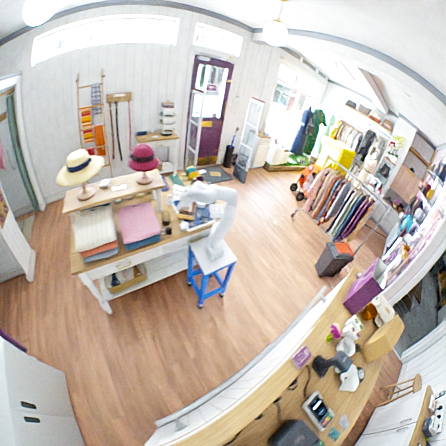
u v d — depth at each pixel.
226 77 2.797
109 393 0.927
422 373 0.724
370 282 0.794
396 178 3.128
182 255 1.895
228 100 3.129
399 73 0.917
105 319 1.365
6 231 0.853
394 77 1.000
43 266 1.430
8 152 1.106
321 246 2.788
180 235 1.306
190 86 2.564
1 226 0.754
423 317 1.904
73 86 1.478
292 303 1.947
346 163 3.528
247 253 2.364
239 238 2.528
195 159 2.595
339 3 0.631
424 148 2.401
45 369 0.598
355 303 0.895
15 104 0.857
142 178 1.239
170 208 1.487
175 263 1.805
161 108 2.537
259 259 2.333
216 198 1.062
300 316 1.177
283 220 3.054
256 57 2.773
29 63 0.699
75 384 0.834
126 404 0.917
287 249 2.571
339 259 2.001
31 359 0.487
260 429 0.467
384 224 3.748
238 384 0.999
